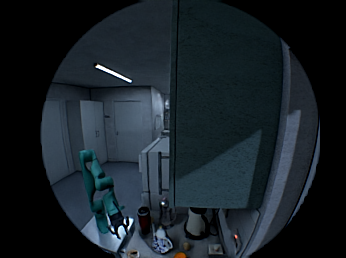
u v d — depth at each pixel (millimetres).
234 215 589
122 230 961
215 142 354
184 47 310
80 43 1015
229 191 381
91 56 1400
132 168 3651
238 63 307
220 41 300
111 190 669
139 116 3744
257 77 310
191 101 337
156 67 1968
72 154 3091
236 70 312
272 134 336
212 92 328
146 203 1023
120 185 2769
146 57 1563
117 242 837
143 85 3475
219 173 371
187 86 330
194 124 348
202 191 387
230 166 364
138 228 823
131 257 586
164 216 828
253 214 413
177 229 835
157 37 1089
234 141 349
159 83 3199
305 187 321
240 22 284
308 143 302
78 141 2993
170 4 660
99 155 3609
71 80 2473
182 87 331
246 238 428
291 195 337
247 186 373
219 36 297
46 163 2245
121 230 959
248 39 292
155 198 1005
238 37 293
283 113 311
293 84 277
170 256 633
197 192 389
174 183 395
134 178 3110
